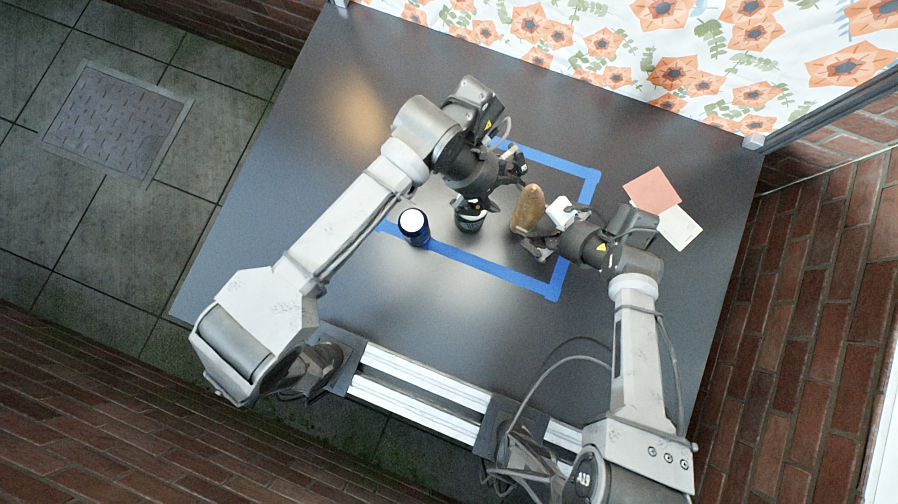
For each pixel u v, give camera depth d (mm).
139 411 1229
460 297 769
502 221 793
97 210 1697
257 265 785
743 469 982
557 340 752
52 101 1788
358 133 829
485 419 687
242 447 1266
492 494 1487
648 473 288
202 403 1445
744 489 959
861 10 512
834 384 849
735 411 1075
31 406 1051
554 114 830
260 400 1557
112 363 1473
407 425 1533
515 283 772
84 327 1615
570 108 832
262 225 799
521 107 834
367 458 1509
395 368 710
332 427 1536
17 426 958
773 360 1021
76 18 1858
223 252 791
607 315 759
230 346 301
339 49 863
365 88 846
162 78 1798
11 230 1689
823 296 954
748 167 804
